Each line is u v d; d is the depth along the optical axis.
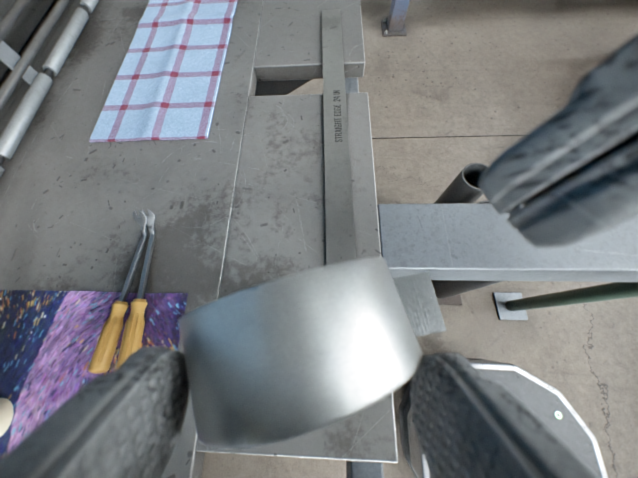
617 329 1.014
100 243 0.354
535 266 0.308
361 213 0.347
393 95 1.542
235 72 0.466
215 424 0.065
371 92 1.561
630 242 0.311
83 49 0.519
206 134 0.411
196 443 0.264
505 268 0.309
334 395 0.059
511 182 0.053
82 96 0.467
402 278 0.156
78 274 0.339
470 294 1.096
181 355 0.083
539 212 0.051
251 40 0.497
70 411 0.052
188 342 0.075
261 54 0.480
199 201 0.369
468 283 0.826
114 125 0.431
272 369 0.061
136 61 0.490
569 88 1.482
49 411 0.279
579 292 0.755
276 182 0.373
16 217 0.378
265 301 0.065
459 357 0.076
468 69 1.585
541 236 0.053
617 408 0.921
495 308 1.069
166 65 0.475
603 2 1.746
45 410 0.279
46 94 0.475
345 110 0.410
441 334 1.045
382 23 1.783
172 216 0.363
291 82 0.696
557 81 1.507
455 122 1.439
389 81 1.586
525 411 0.057
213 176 0.384
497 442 0.052
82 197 0.384
